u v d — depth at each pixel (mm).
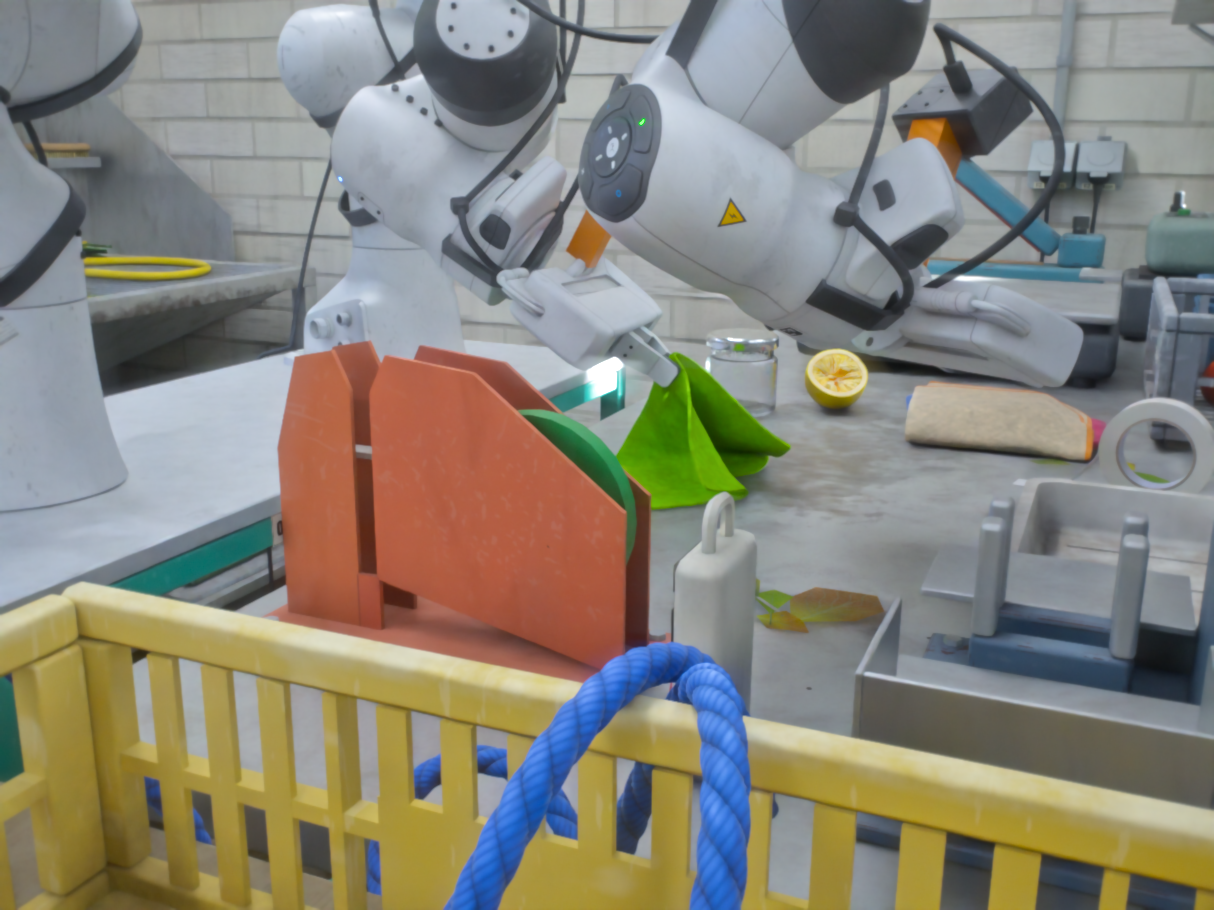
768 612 676
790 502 879
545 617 588
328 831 484
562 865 325
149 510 845
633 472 906
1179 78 1902
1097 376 1273
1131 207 1971
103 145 2725
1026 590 549
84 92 868
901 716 410
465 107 826
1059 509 814
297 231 2646
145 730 537
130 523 816
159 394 1216
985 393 1096
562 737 281
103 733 386
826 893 294
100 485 882
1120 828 260
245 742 527
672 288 2328
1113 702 469
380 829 349
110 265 2612
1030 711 392
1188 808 261
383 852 350
